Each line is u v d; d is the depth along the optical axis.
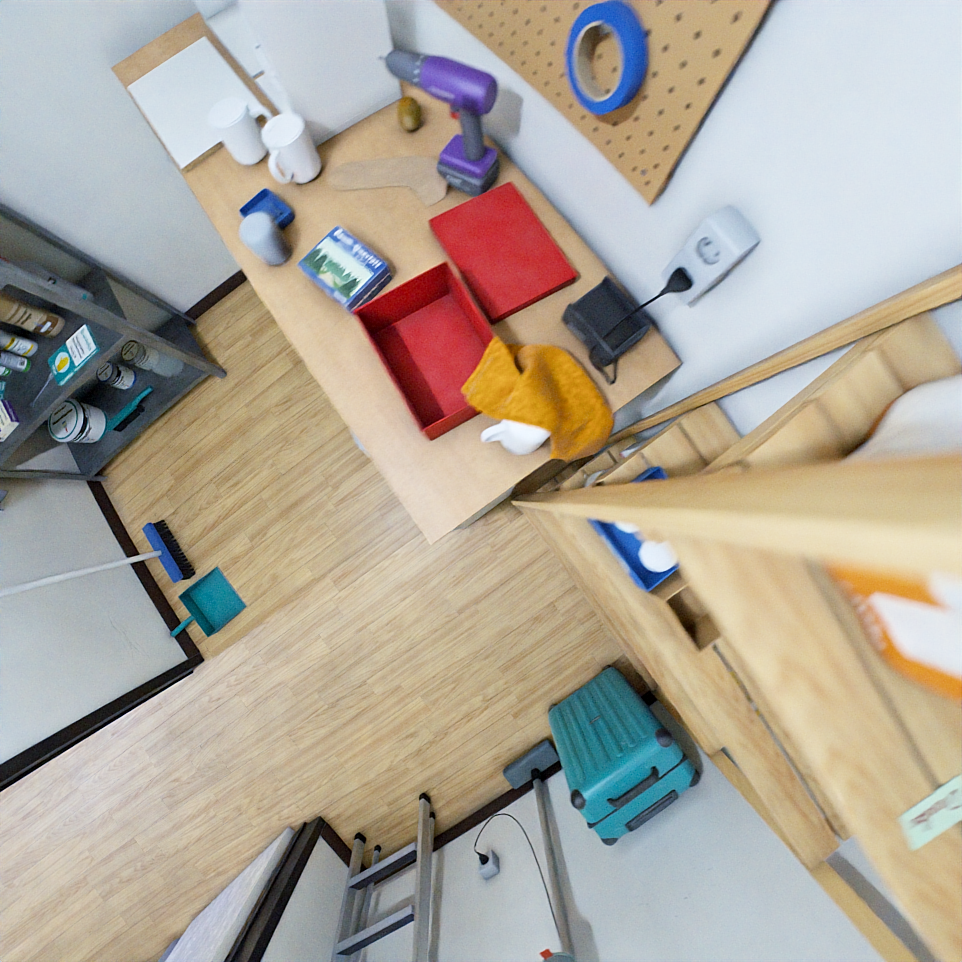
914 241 0.267
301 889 1.176
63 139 0.742
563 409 0.598
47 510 1.213
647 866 0.891
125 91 0.742
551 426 0.542
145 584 1.450
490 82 0.455
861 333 0.320
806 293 0.391
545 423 0.538
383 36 0.542
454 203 0.668
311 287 0.659
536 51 0.433
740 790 0.845
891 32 0.207
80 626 1.105
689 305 0.570
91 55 0.667
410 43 0.649
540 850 1.140
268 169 0.669
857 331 0.322
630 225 0.561
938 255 0.258
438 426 0.577
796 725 0.263
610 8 0.295
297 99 0.563
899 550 0.091
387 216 0.666
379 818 1.473
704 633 0.577
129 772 1.467
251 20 0.422
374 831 1.470
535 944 0.863
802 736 0.263
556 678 1.503
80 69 0.673
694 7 0.266
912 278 0.286
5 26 0.599
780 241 0.378
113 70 0.679
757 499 0.160
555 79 0.447
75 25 0.630
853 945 0.537
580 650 1.507
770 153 0.321
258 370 1.539
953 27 0.192
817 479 0.138
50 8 0.606
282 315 0.657
